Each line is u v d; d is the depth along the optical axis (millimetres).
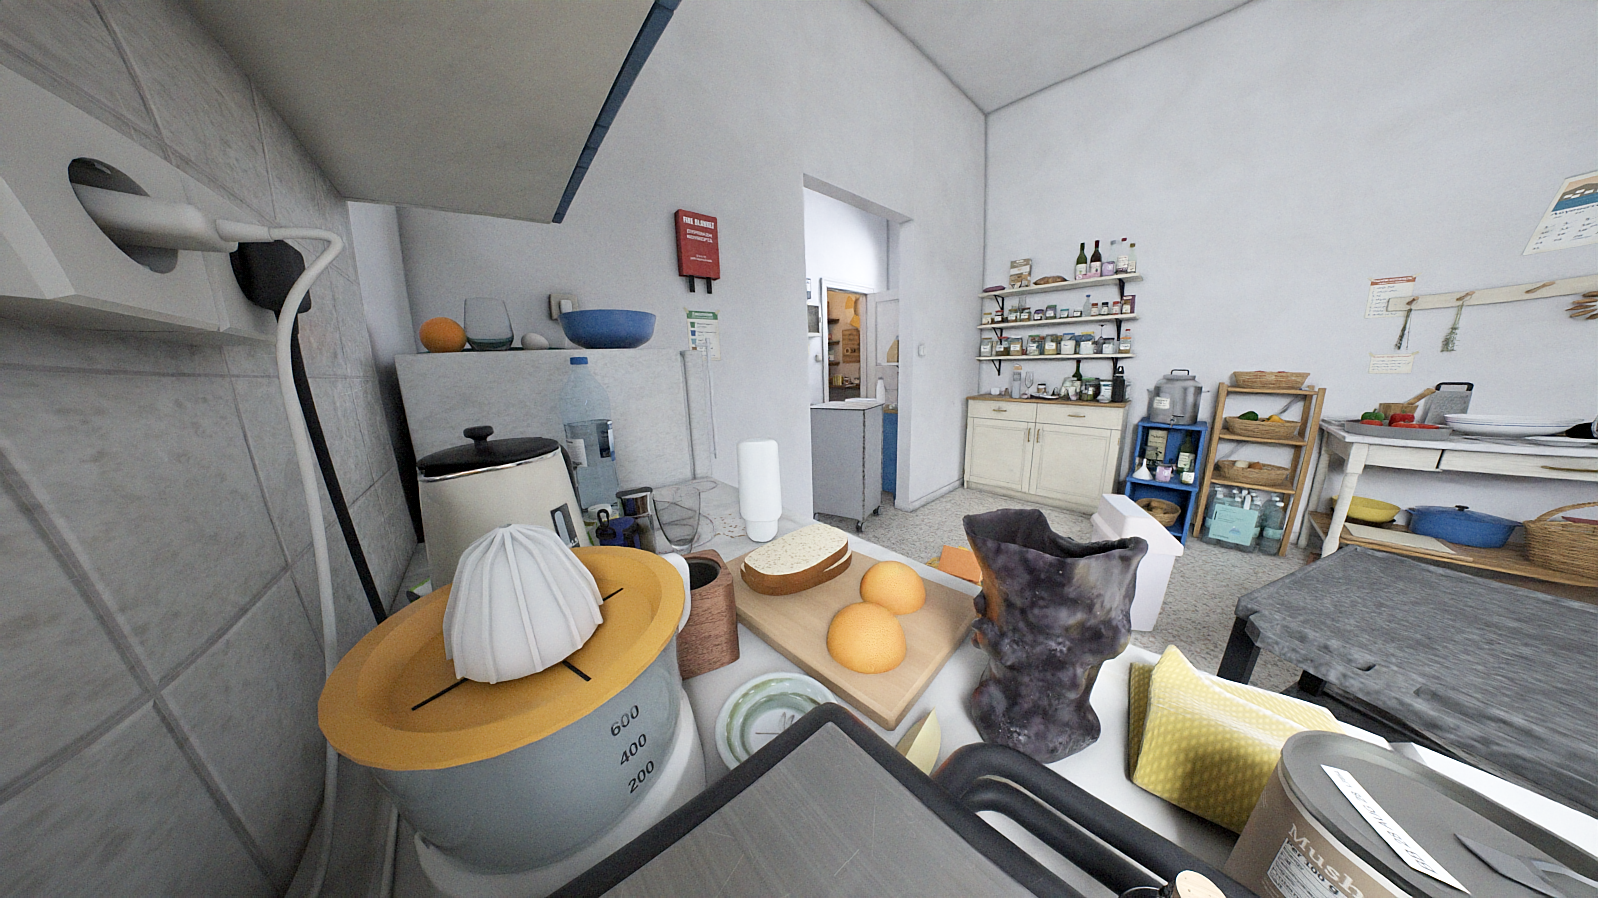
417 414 607
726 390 1712
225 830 144
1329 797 116
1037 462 2861
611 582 251
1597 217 1245
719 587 332
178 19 208
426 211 968
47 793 105
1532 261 1316
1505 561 1258
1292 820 119
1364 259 1623
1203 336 2226
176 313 131
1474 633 541
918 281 2600
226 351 213
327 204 420
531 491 319
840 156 1970
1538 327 1325
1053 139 2655
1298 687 917
